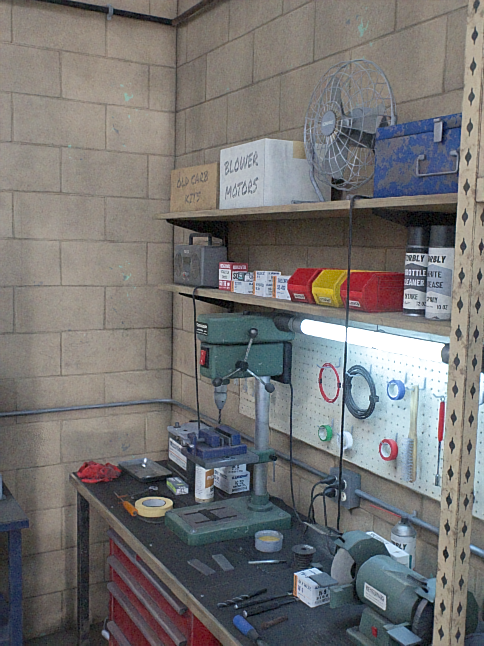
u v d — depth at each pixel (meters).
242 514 2.371
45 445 3.240
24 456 3.199
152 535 2.286
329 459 2.388
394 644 1.530
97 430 3.353
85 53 3.147
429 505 1.983
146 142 3.324
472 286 1.233
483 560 1.819
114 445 3.402
